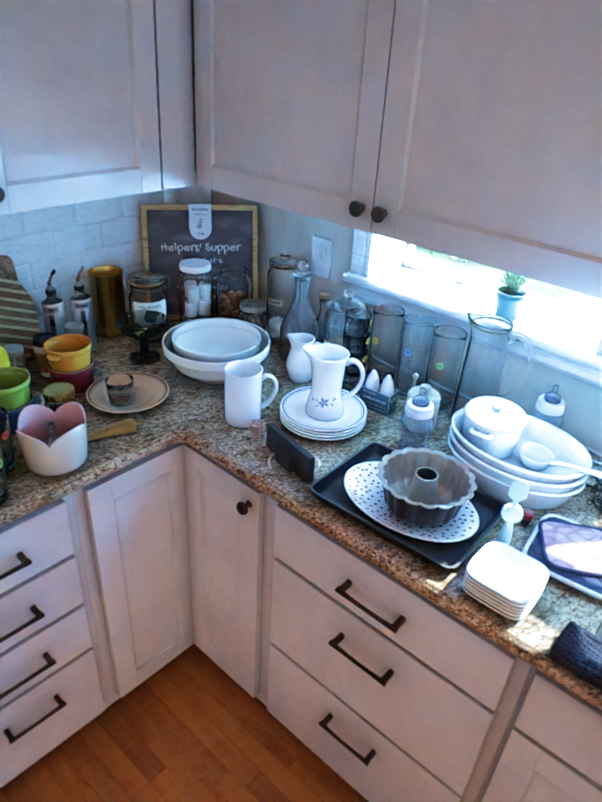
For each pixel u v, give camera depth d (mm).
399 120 1138
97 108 1323
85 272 1801
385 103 1145
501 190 1061
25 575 1264
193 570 1673
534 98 971
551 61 935
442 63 1052
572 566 1073
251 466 1320
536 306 1575
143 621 1630
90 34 1249
